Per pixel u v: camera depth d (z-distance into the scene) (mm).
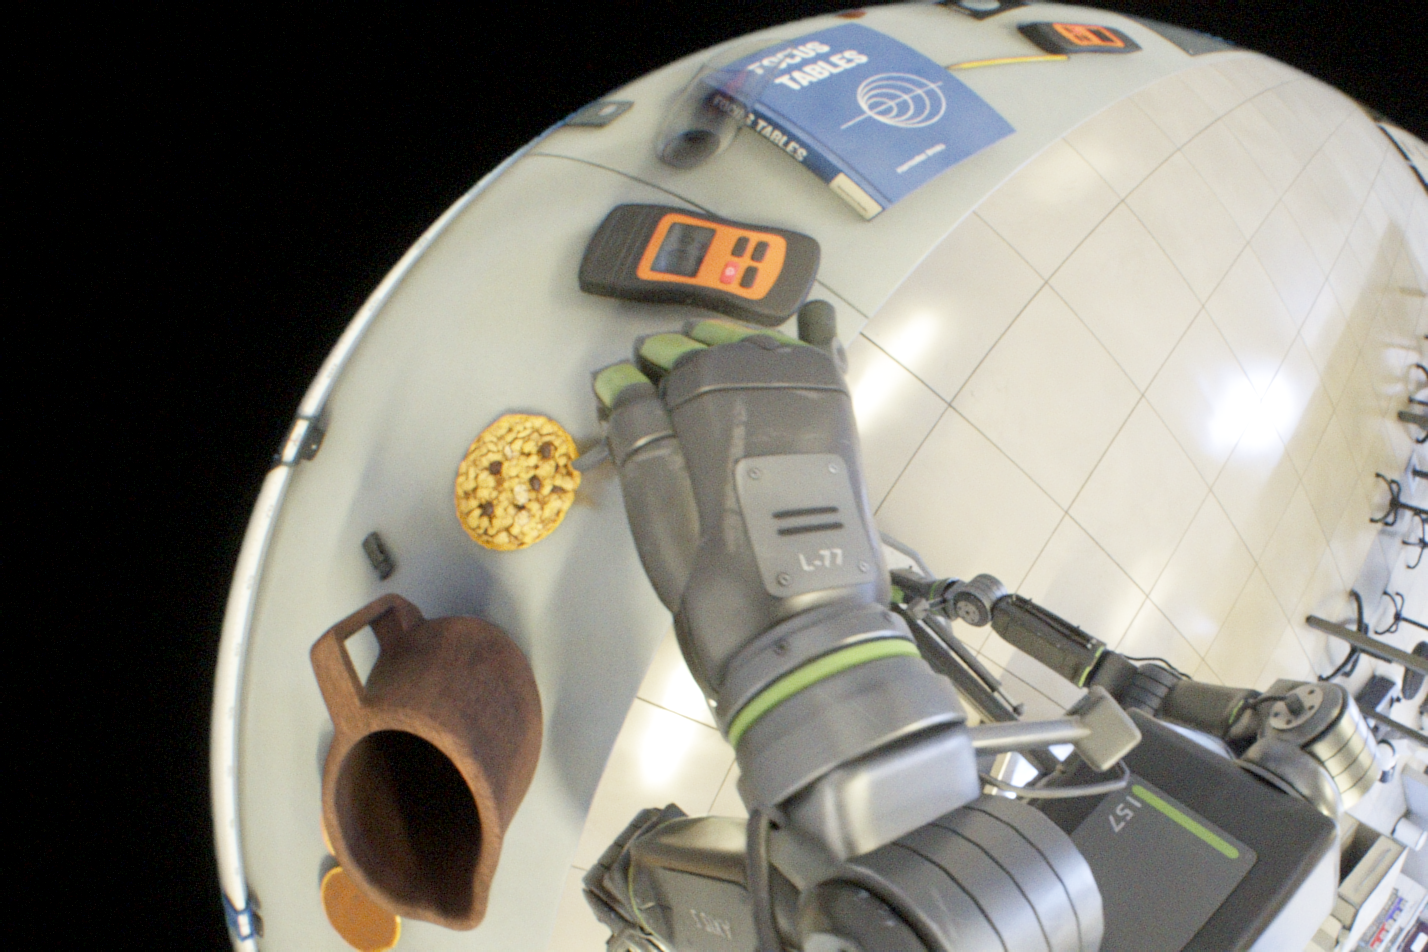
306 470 136
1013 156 304
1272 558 2130
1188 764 483
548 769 357
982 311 1129
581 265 199
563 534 301
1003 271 1095
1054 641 802
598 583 329
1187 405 1567
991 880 133
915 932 122
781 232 253
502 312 198
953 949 117
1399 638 3366
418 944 326
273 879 202
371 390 155
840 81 185
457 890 212
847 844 133
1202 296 1394
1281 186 1274
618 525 320
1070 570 1618
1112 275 1227
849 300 325
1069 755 620
